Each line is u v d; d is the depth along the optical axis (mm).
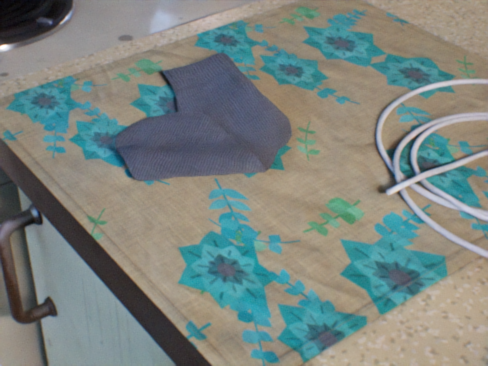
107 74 719
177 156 590
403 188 576
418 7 834
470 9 831
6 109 671
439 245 535
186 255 527
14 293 756
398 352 462
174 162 586
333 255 527
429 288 504
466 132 644
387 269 516
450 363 456
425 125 645
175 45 763
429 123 647
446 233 539
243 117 643
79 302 724
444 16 817
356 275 512
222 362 455
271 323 479
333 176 596
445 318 484
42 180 592
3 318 859
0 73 750
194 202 571
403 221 555
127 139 625
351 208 566
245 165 587
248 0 880
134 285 516
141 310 520
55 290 773
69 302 749
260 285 504
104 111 669
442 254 527
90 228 548
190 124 638
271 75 717
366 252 529
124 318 643
